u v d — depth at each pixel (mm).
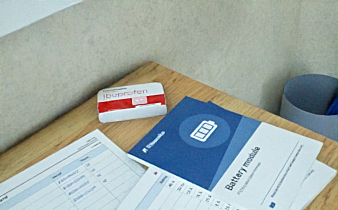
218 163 509
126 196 492
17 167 552
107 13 654
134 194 487
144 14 720
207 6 856
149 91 635
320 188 479
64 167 538
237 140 541
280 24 1163
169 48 812
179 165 510
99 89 706
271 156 513
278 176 486
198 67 921
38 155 568
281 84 1345
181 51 847
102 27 657
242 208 455
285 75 1342
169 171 503
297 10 1215
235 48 1017
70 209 482
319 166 505
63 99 653
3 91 564
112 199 490
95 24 644
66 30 606
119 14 675
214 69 978
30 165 553
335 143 547
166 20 772
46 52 594
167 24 779
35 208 487
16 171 546
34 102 612
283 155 513
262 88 1239
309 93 1270
